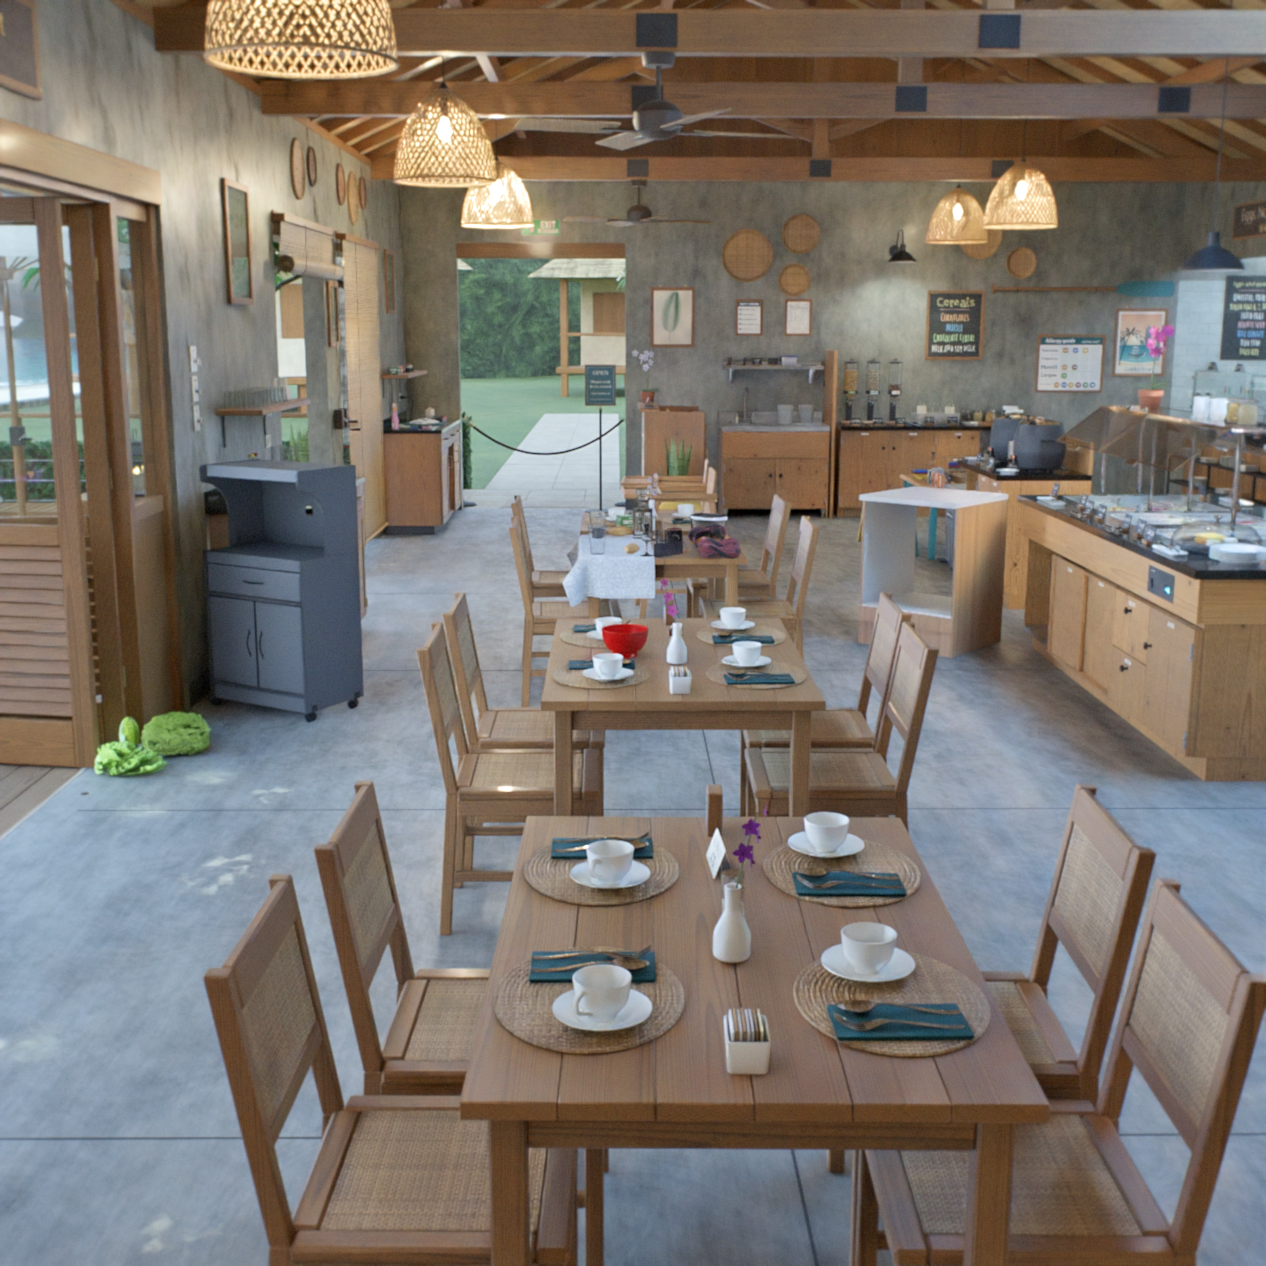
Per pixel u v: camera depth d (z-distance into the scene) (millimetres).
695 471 12366
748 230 14056
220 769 6090
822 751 4744
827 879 2796
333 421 10613
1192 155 12271
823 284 14197
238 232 7916
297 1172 3197
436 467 12764
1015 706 7112
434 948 4346
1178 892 2483
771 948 2518
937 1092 2046
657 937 2562
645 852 2937
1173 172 12286
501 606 9619
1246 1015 2122
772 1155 3265
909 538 8783
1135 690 6482
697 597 7850
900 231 13839
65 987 4087
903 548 8747
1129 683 6558
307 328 10321
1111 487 14608
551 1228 2239
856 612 9432
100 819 5474
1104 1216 2276
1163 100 8490
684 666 4595
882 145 13949
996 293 14228
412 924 4519
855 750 4756
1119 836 2728
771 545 8024
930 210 14070
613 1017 2230
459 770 4553
